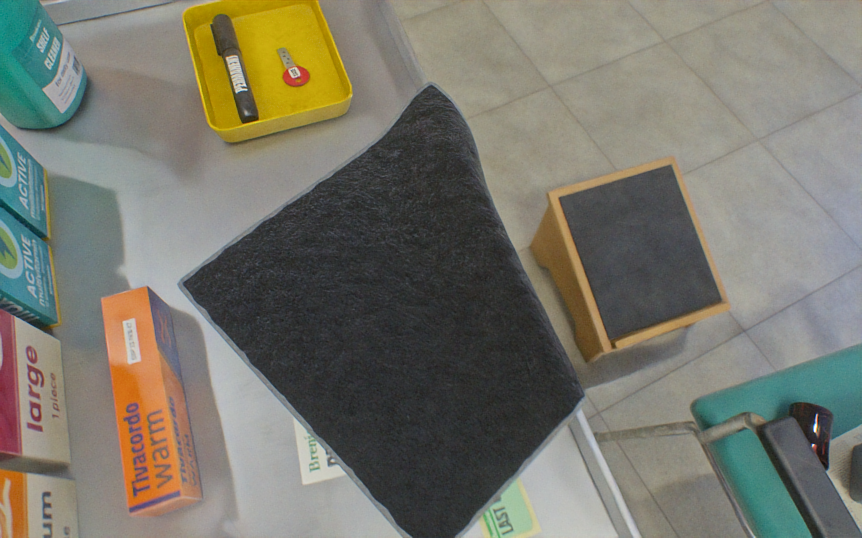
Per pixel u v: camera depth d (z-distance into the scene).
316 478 0.385
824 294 1.458
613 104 1.709
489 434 0.397
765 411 0.859
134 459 0.347
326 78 0.536
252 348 0.418
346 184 0.483
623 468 1.256
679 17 1.881
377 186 0.483
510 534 0.373
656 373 1.352
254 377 0.414
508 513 0.378
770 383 0.879
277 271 0.445
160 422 0.357
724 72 1.781
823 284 1.471
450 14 1.851
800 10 1.916
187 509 0.374
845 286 1.470
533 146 1.631
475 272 0.436
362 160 0.495
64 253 0.451
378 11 0.581
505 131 1.651
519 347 0.408
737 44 1.836
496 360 0.413
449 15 1.848
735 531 1.208
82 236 0.458
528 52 1.790
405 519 0.372
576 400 0.385
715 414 0.855
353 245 0.458
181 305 0.436
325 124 0.516
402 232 0.464
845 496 0.810
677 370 1.357
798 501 0.605
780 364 1.373
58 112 0.490
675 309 1.243
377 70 0.546
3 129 0.430
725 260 1.491
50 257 0.445
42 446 0.356
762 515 0.797
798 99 1.743
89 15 0.558
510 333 0.414
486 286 0.429
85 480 0.380
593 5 1.892
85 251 0.453
